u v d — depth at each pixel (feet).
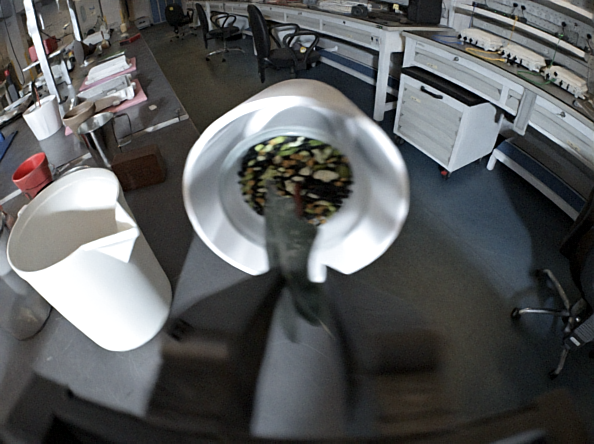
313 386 1.029
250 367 0.328
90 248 0.753
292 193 0.785
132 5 27.009
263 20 6.644
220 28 11.717
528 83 3.679
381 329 0.238
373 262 4.819
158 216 1.688
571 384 2.866
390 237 0.726
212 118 8.579
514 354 3.454
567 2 3.141
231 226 0.849
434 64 5.349
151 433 0.165
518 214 5.435
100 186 1.075
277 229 0.548
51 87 3.406
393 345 0.221
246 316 0.264
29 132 3.013
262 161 0.735
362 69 9.601
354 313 0.275
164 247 1.522
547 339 3.496
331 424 0.921
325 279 0.444
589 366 2.959
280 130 0.707
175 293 1.325
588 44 3.502
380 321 0.254
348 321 0.298
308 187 0.777
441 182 6.185
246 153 0.749
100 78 4.021
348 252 0.834
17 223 0.832
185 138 2.309
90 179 1.049
